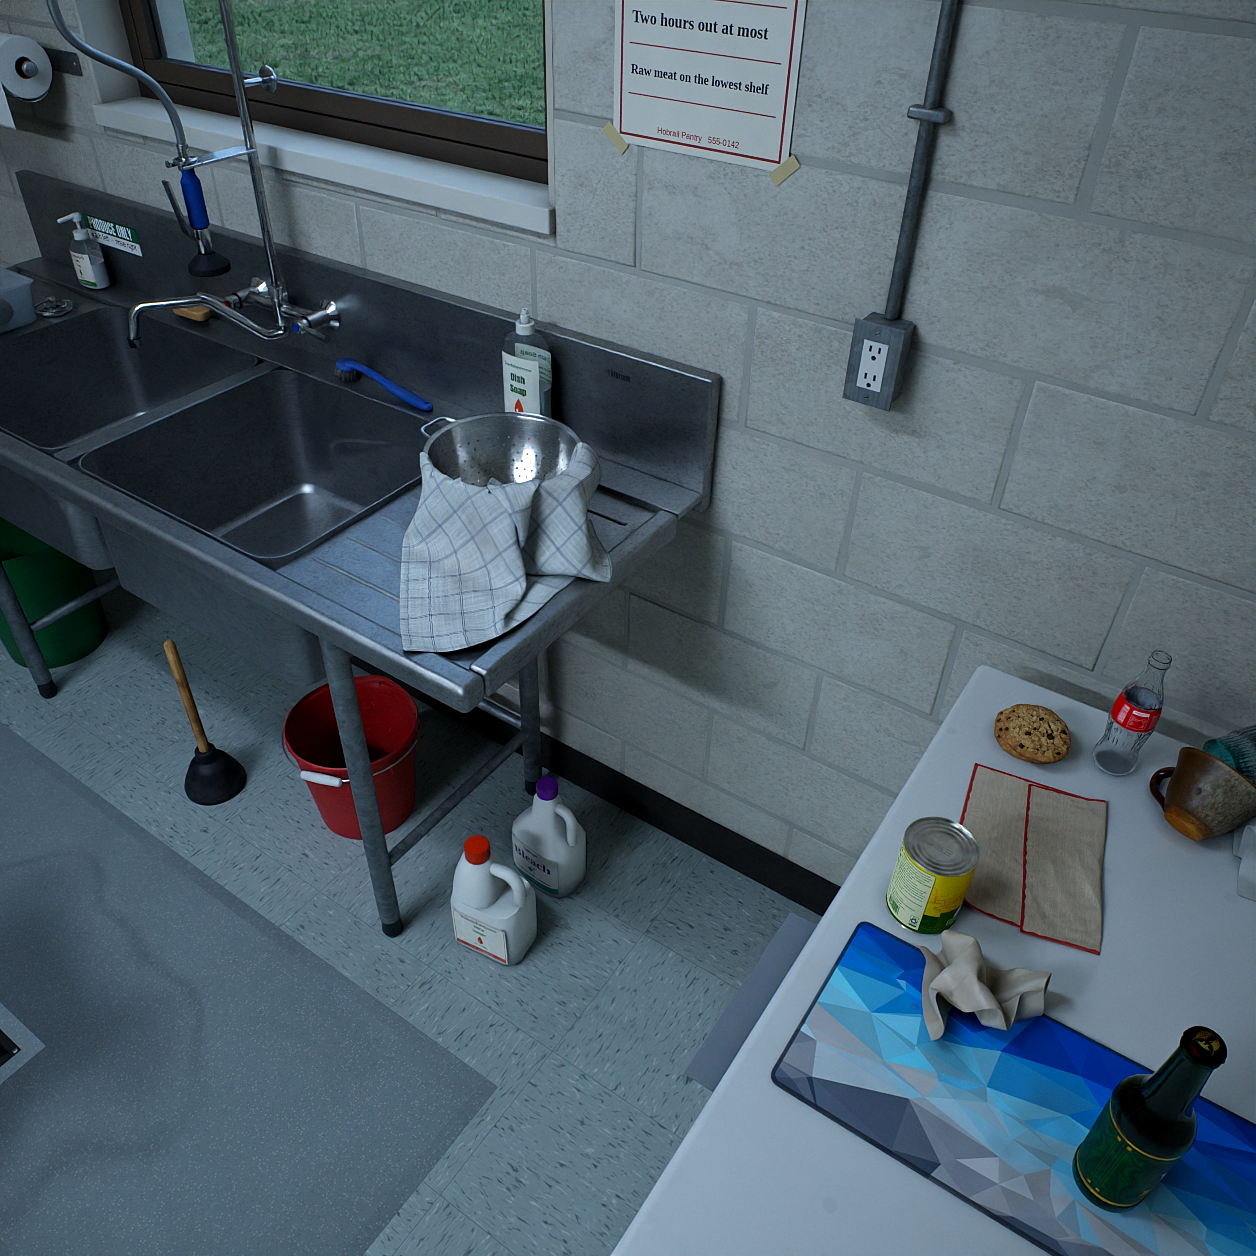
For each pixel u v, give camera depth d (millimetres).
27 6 2056
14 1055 1804
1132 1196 816
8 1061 1794
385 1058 1821
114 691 2562
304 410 2035
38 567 2434
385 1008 1901
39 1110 1728
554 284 1651
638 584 1905
